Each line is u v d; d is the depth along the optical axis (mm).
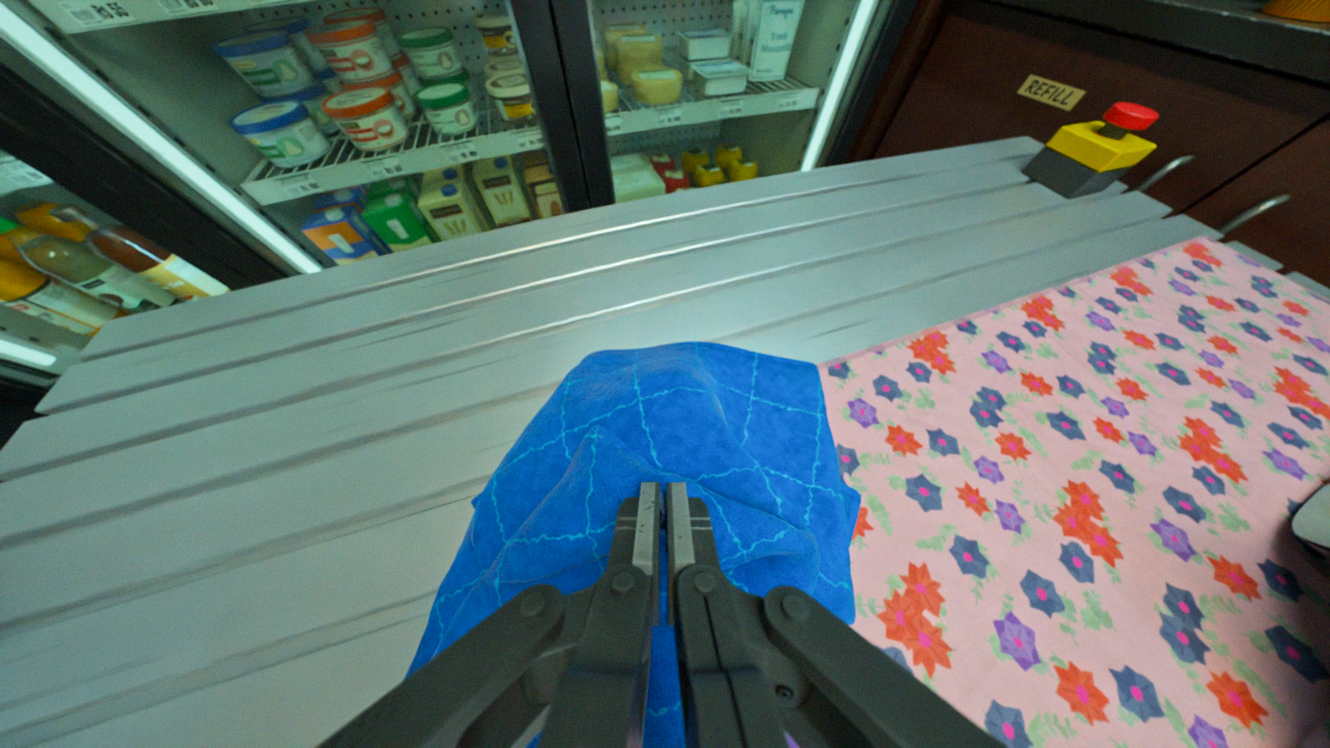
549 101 462
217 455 191
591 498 116
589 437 138
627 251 291
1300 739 116
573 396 178
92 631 142
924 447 189
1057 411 200
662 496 109
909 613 146
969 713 126
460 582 143
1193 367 217
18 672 133
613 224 314
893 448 189
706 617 60
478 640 55
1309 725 118
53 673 133
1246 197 320
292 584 154
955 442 191
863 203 333
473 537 147
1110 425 194
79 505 174
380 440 208
